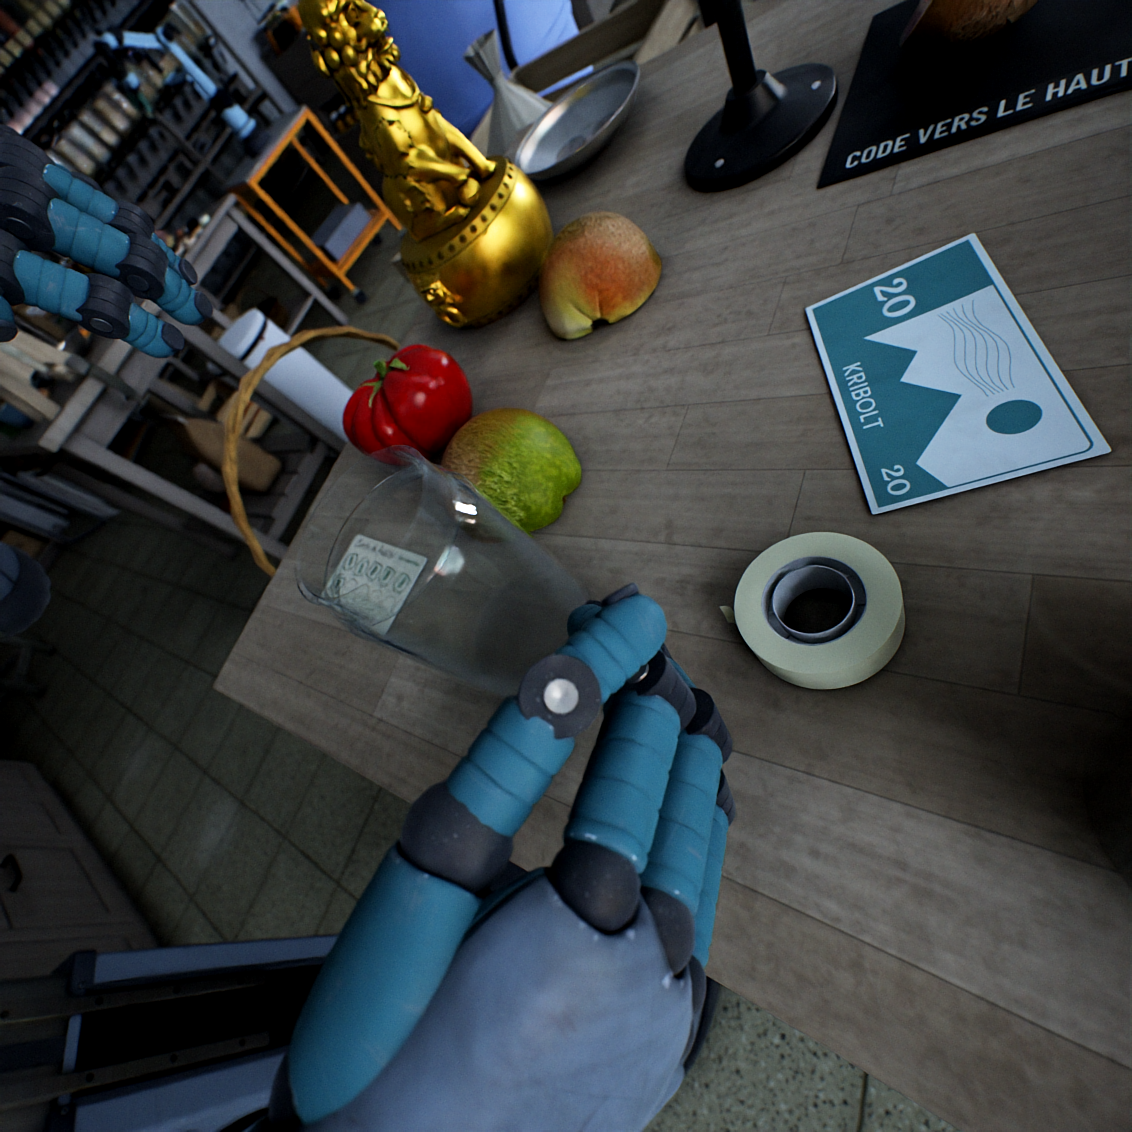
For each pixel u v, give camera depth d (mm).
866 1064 155
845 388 249
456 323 439
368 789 1561
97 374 1589
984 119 275
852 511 224
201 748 2104
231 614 2453
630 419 315
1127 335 201
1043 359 210
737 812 198
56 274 177
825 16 389
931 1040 150
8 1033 418
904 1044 152
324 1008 94
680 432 291
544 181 516
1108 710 160
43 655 3514
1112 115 242
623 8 979
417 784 280
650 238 385
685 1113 894
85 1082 424
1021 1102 138
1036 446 198
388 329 2934
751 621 205
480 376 422
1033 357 212
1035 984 145
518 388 388
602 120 491
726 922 185
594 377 349
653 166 425
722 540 250
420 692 308
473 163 396
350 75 337
